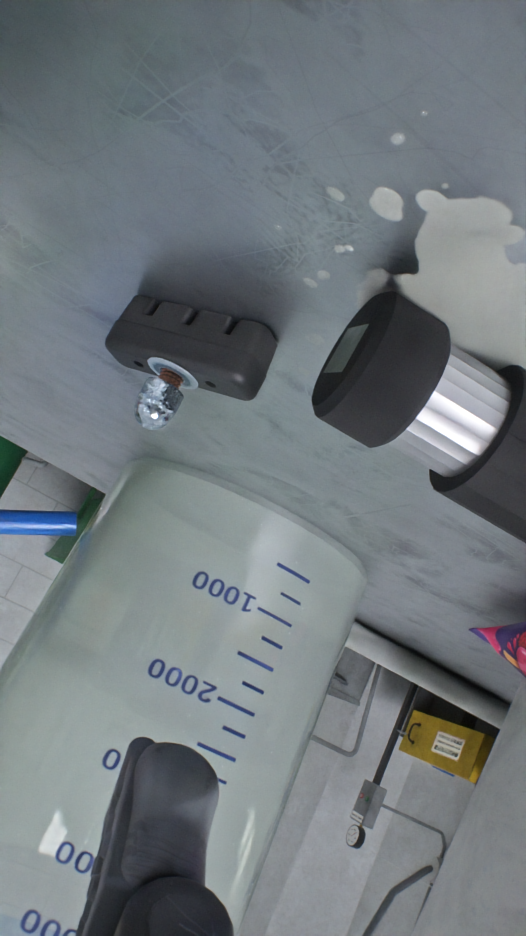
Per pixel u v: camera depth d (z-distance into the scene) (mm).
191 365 225
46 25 150
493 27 110
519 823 437
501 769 477
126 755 106
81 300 271
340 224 167
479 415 172
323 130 143
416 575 414
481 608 417
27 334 332
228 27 131
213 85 145
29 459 3939
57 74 163
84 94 165
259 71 137
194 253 206
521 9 106
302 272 191
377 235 164
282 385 260
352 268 180
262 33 129
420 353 166
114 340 237
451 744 3664
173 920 86
